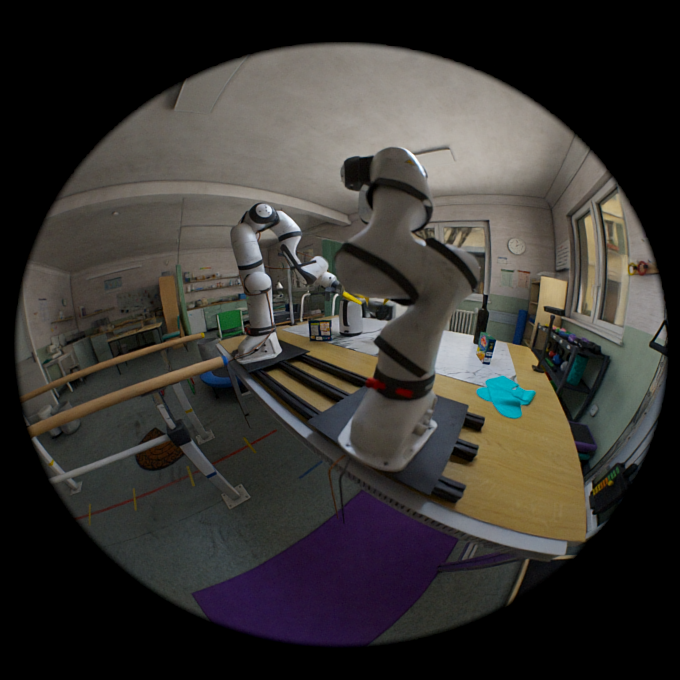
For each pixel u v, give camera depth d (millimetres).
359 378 576
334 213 3004
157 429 986
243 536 435
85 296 1611
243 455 964
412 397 281
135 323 2749
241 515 551
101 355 2042
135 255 2492
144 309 3161
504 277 1975
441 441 293
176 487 581
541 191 842
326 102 461
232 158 994
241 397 1310
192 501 537
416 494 222
